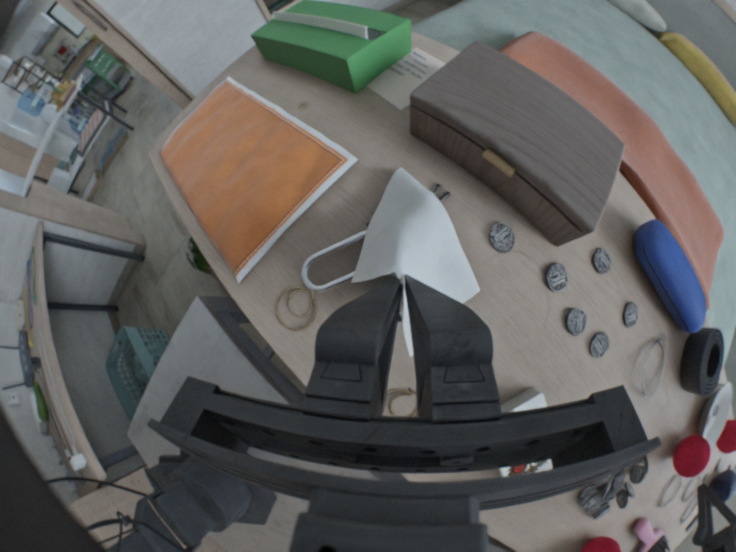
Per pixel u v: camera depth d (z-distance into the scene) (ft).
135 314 3.983
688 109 0.835
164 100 4.977
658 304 0.473
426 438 0.168
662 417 0.389
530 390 0.543
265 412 0.201
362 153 0.734
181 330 1.144
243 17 2.342
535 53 1.085
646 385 0.444
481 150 0.537
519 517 0.473
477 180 0.659
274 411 0.202
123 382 3.071
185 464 0.847
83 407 2.123
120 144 5.084
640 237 0.470
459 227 0.653
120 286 4.079
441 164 0.685
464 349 0.215
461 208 0.658
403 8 3.888
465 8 1.410
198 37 2.156
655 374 0.438
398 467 0.210
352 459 0.206
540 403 0.498
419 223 0.534
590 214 0.419
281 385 1.084
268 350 2.605
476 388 0.193
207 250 0.795
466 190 0.661
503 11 1.372
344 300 0.684
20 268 1.689
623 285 0.523
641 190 0.859
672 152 0.804
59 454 1.121
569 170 0.440
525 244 0.611
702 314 0.315
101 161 5.288
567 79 1.081
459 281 0.590
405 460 0.214
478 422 0.177
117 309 4.110
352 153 0.740
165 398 1.122
